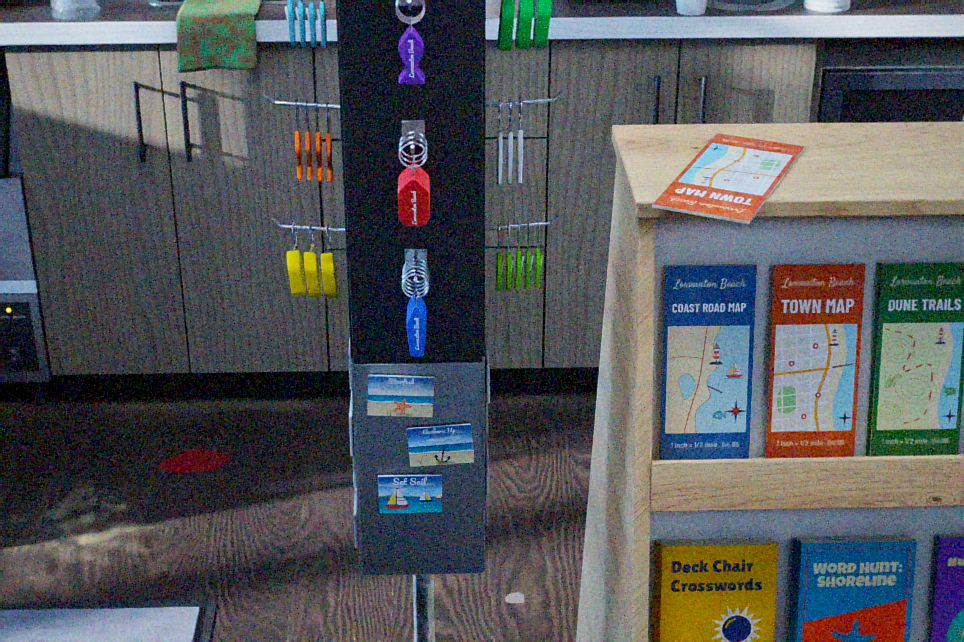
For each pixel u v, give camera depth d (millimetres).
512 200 3225
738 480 1688
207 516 3085
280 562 2950
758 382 1749
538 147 3172
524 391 3519
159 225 3226
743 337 1724
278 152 3159
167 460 3267
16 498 3140
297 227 1724
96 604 2830
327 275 1737
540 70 3096
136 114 3066
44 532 3035
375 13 1539
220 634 2759
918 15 3046
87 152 3146
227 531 3040
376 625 2782
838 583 1797
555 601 2844
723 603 1799
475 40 1556
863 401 1759
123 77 3075
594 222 3254
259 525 3058
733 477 1686
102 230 3227
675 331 1720
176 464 3254
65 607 2820
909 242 1710
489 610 2820
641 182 1646
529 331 3369
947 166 1688
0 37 3004
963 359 1739
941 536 1799
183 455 3285
